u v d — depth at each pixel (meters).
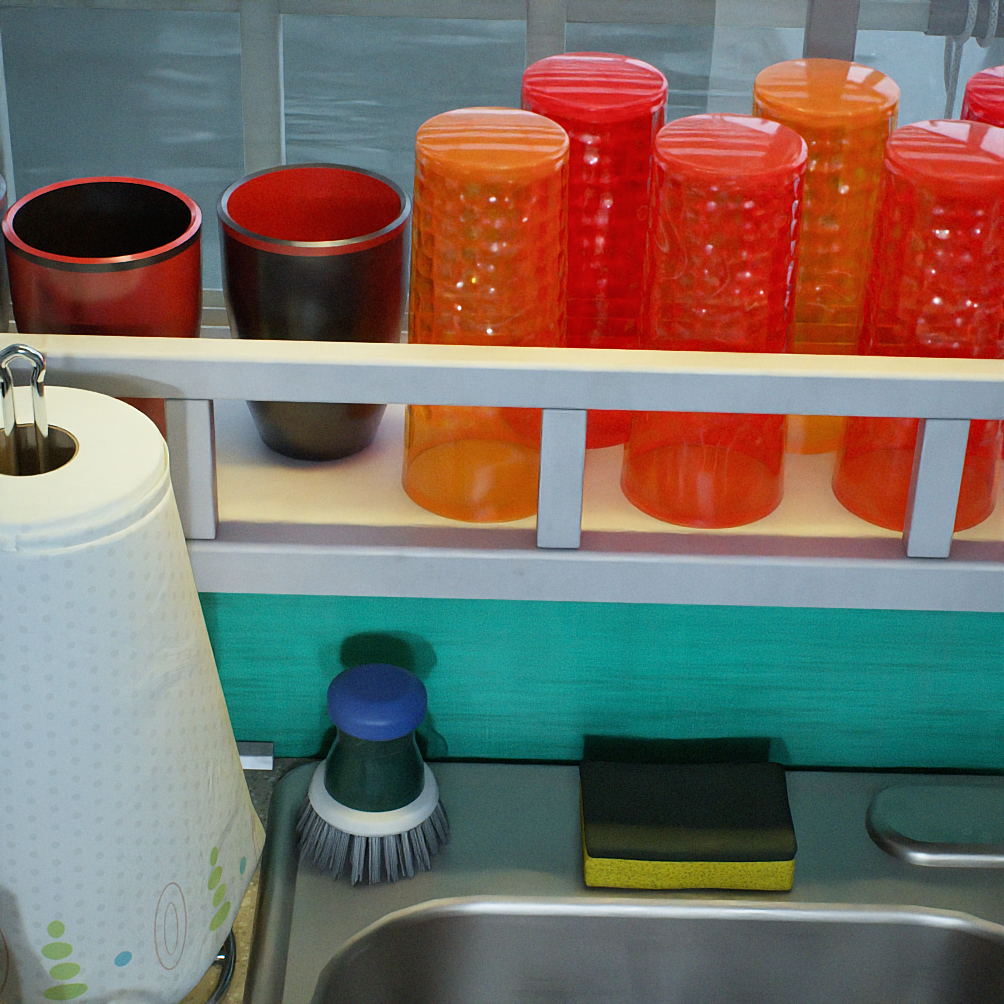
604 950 1.153
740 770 1.182
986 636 1.191
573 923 1.144
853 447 1.150
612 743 1.230
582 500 1.054
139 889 1.017
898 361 1.025
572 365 1.015
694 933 1.147
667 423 1.165
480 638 1.194
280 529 1.074
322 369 1.015
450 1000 1.165
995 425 1.172
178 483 1.048
